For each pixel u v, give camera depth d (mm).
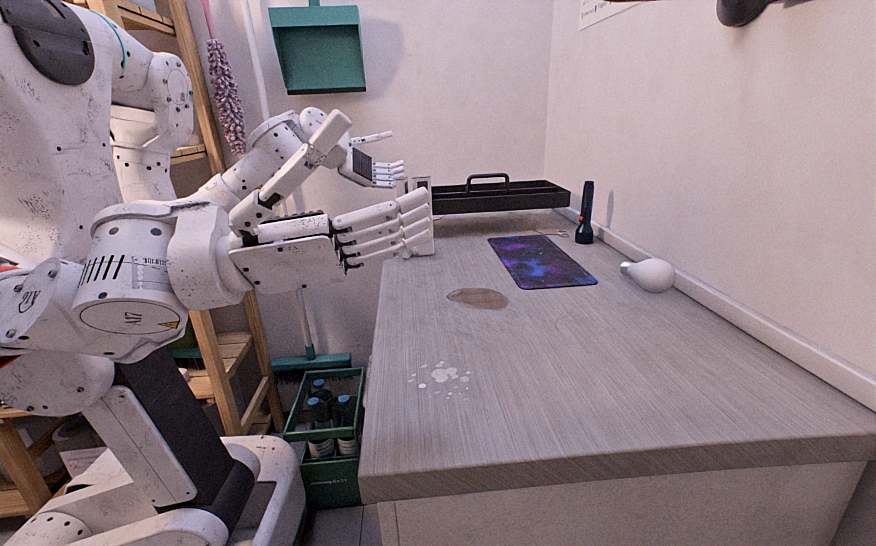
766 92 511
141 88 689
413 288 732
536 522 417
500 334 571
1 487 1306
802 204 475
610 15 857
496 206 979
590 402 433
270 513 864
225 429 1171
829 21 438
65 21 530
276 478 944
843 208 433
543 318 608
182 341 1308
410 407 439
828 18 439
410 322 615
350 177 911
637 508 420
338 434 1159
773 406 418
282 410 1589
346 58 1139
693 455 380
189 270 316
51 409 594
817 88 452
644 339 542
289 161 275
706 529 440
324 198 1316
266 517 855
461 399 447
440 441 392
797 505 434
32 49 480
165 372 725
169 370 735
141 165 737
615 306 633
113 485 895
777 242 508
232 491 803
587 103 991
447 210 973
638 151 790
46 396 585
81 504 901
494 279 753
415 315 635
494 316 621
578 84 1033
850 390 426
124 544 721
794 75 476
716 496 421
